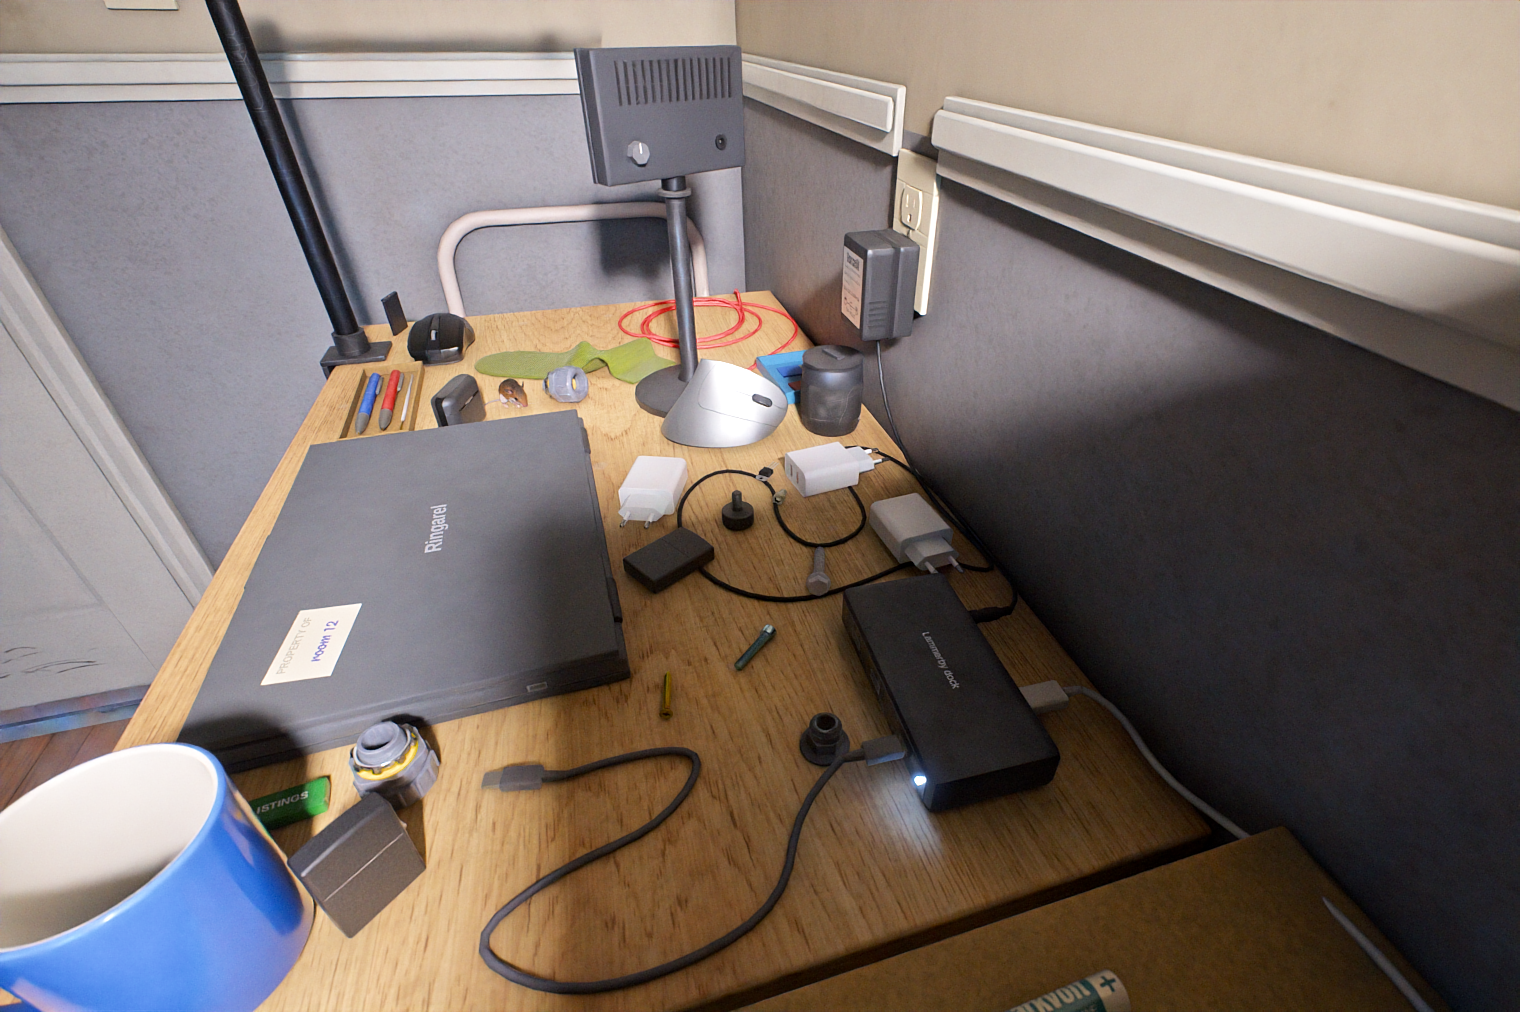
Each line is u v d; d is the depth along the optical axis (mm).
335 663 401
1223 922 279
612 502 585
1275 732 315
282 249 995
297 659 403
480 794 366
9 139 853
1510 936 237
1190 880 293
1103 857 341
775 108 883
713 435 648
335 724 377
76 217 912
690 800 364
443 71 925
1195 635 351
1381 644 263
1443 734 247
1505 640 225
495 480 559
